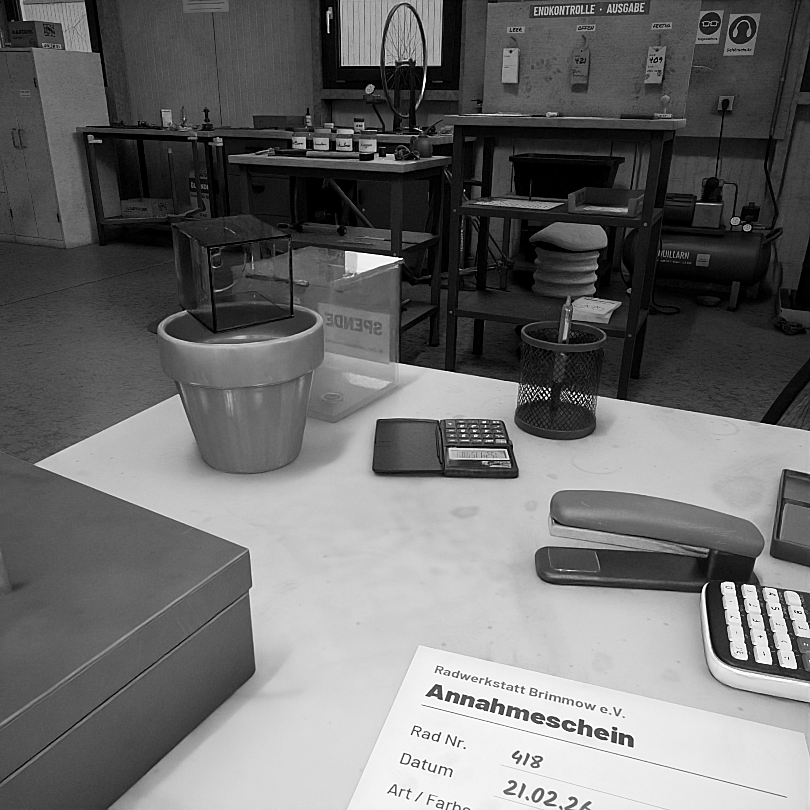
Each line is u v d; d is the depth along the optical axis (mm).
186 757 363
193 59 5575
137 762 345
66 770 308
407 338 3553
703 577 494
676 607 477
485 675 416
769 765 362
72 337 3494
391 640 444
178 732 366
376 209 4524
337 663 425
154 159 6055
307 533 552
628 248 4242
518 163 4222
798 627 430
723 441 714
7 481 449
